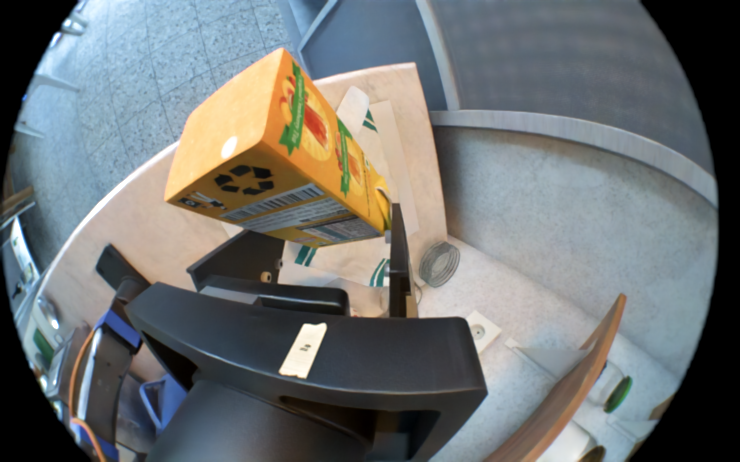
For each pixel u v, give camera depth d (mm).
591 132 178
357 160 99
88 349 142
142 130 689
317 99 68
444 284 565
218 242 306
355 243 417
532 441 104
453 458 205
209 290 59
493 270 542
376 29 444
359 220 97
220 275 75
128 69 493
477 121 371
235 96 51
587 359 153
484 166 471
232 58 791
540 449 80
